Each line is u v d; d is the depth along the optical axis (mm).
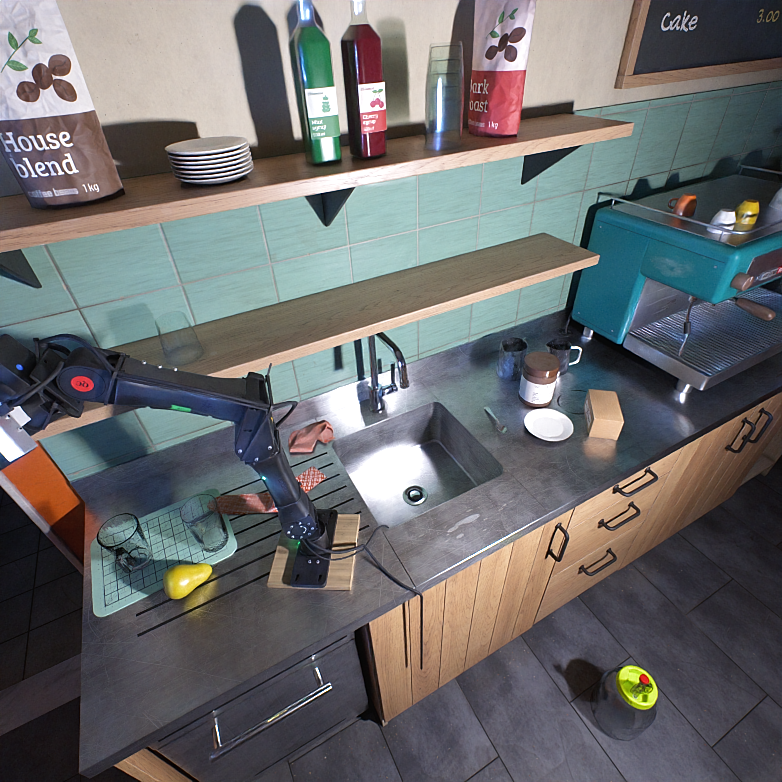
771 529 1978
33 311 864
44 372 589
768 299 1569
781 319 1466
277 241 1013
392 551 993
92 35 708
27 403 598
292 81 868
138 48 741
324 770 1397
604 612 1732
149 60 755
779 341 1441
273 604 912
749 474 2086
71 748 1471
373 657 1096
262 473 778
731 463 1688
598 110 1236
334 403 1356
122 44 730
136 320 962
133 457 1139
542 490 1105
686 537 1966
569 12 1055
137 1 711
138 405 637
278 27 813
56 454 1040
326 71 749
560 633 1680
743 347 1350
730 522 2014
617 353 1545
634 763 1377
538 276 1163
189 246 932
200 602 922
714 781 1336
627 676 1329
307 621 882
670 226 1225
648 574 1843
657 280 1281
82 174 666
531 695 1529
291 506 848
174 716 767
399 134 1022
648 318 1456
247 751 1145
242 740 965
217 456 1246
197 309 1011
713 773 1350
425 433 1461
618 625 1693
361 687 1277
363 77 770
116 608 917
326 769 1399
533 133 985
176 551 1014
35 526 2168
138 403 632
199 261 958
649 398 1354
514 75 892
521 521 1038
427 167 851
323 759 1419
